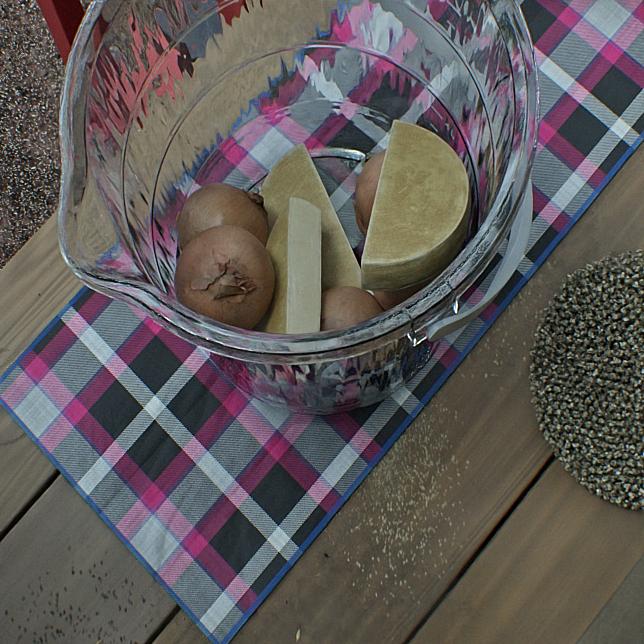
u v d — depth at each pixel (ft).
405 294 3.109
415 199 3.054
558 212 3.489
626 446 3.246
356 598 3.200
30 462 3.374
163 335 3.454
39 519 3.323
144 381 3.416
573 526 3.222
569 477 3.263
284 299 3.104
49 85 6.870
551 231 3.473
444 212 3.028
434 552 3.225
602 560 3.189
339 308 3.152
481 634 3.152
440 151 3.155
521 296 3.428
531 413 3.323
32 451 3.384
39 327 3.496
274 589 3.223
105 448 3.363
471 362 3.379
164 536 3.277
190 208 3.270
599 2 3.692
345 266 3.357
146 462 3.343
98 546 3.289
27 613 3.246
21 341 3.487
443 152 3.152
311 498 3.282
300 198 3.434
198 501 3.300
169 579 3.240
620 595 2.096
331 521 3.269
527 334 3.393
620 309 3.369
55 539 3.303
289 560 3.235
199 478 3.320
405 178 3.097
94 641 3.211
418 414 3.344
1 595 3.265
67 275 3.540
